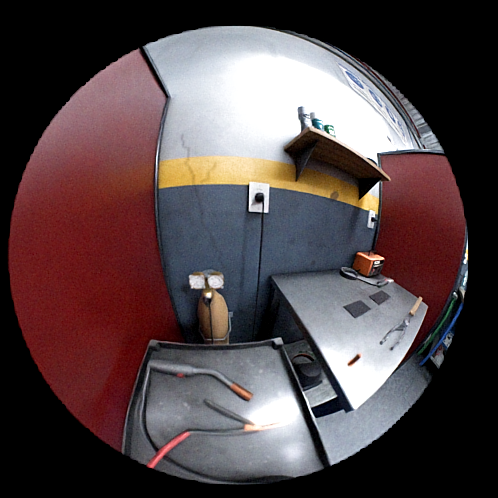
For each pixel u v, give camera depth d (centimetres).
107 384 9.6
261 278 63.3
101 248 19.2
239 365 28.0
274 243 57.8
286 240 58.0
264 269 61.8
